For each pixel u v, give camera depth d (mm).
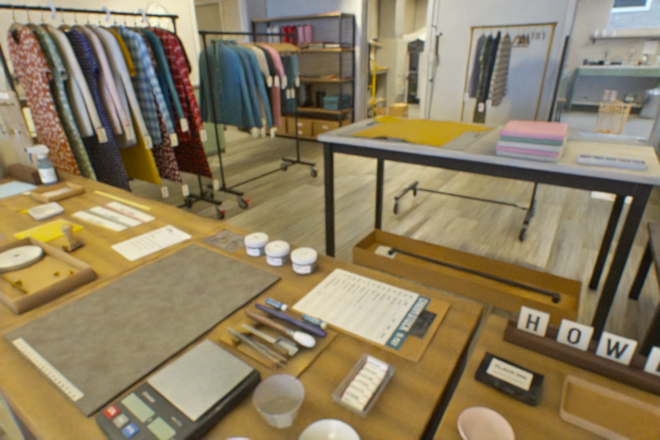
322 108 5726
